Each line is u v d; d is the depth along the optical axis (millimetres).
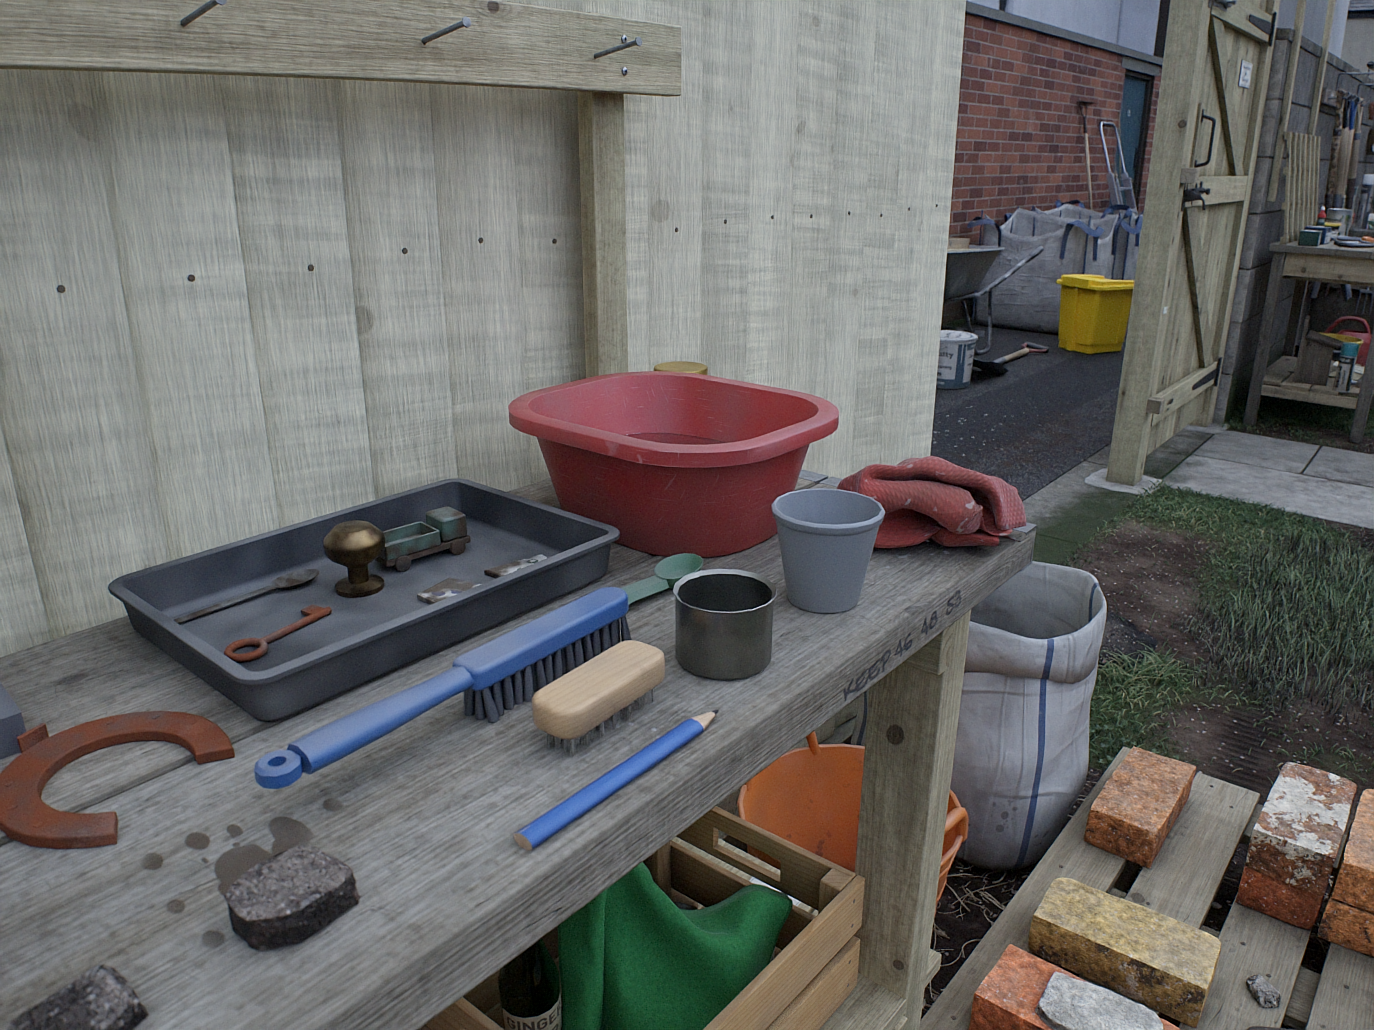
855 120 1439
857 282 1536
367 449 924
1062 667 1451
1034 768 1478
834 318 1521
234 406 817
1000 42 6393
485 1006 982
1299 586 2626
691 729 580
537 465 1112
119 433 750
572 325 1095
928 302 1747
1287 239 3993
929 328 1769
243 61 692
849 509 772
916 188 1621
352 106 845
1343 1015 1148
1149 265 3224
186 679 645
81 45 610
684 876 1139
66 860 475
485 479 1054
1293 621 2429
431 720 602
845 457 1629
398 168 888
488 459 1050
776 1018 903
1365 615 2458
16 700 617
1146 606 2548
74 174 685
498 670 593
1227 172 3678
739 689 638
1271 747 1933
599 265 1040
